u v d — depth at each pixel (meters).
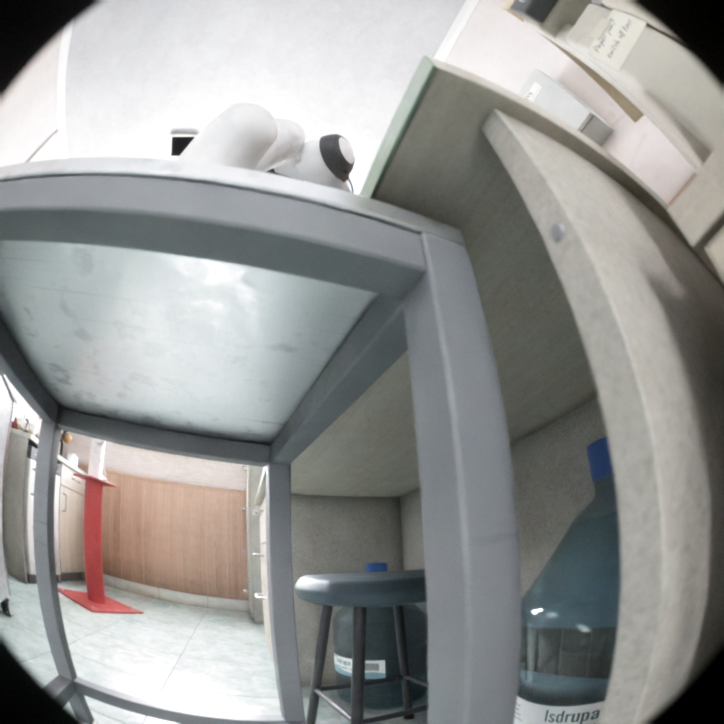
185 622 1.577
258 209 0.173
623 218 0.155
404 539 1.227
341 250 0.185
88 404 0.428
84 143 1.625
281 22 1.254
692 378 0.108
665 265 0.154
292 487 1.096
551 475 0.648
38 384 0.351
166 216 0.151
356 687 0.441
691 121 0.089
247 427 0.501
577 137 0.174
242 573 2.459
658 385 0.093
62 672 0.209
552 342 0.405
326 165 0.716
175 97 1.582
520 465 0.744
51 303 0.232
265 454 0.557
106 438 0.465
